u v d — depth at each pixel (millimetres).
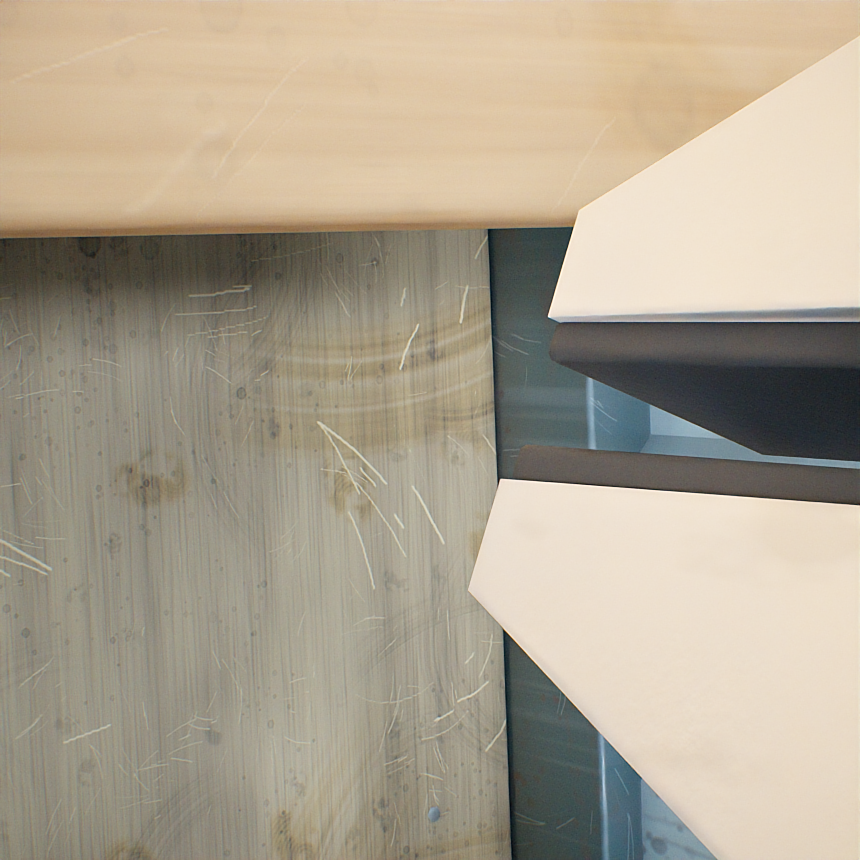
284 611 1237
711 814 83
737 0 231
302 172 198
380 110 203
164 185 190
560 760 1304
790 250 90
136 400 1172
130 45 187
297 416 1236
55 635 1149
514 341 1305
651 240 99
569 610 95
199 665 1204
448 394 1301
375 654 1277
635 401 1275
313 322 1239
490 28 211
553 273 1270
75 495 1152
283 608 1236
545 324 1280
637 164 223
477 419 1315
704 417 107
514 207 214
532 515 99
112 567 1168
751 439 109
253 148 195
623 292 99
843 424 99
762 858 80
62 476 1147
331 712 1260
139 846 1186
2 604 1129
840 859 77
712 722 85
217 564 1208
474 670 1323
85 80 184
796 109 93
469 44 209
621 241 101
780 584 84
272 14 196
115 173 187
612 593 92
